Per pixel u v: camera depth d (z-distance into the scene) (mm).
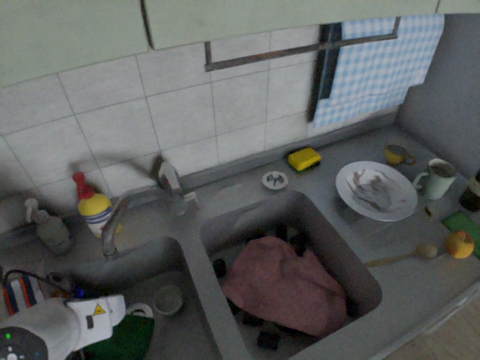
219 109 706
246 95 713
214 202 788
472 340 1277
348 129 955
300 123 859
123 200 504
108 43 238
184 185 805
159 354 652
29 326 287
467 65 744
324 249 790
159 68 579
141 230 725
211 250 828
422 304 574
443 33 777
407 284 608
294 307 664
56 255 671
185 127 699
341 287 734
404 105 999
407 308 570
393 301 582
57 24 211
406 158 841
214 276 633
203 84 645
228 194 808
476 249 654
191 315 726
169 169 647
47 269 644
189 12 250
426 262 644
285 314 651
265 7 275
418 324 543
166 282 792
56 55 226
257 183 837
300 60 711
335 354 515
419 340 1306
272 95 747
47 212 684
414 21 675
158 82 598
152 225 735
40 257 666
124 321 702
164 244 732
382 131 1014
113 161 675
